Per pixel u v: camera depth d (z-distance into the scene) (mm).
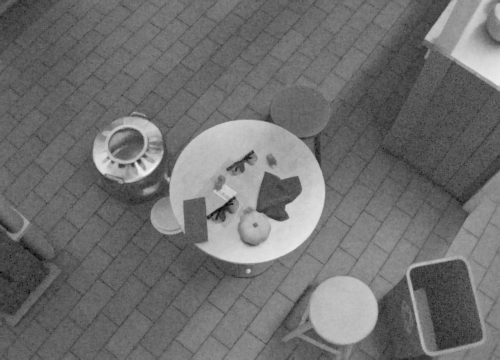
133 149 2998
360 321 2220
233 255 2041
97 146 2655
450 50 2171
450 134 2561
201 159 2191
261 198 2126
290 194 2138
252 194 2136
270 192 2134
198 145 2215
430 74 2335
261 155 2204
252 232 1974
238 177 2159
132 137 2956
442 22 2258
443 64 2233
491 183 2563
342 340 2186
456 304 2385
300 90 2648
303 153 2213
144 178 2613
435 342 2619
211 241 2060
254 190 2140
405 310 2355
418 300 2704
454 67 2203
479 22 2269
